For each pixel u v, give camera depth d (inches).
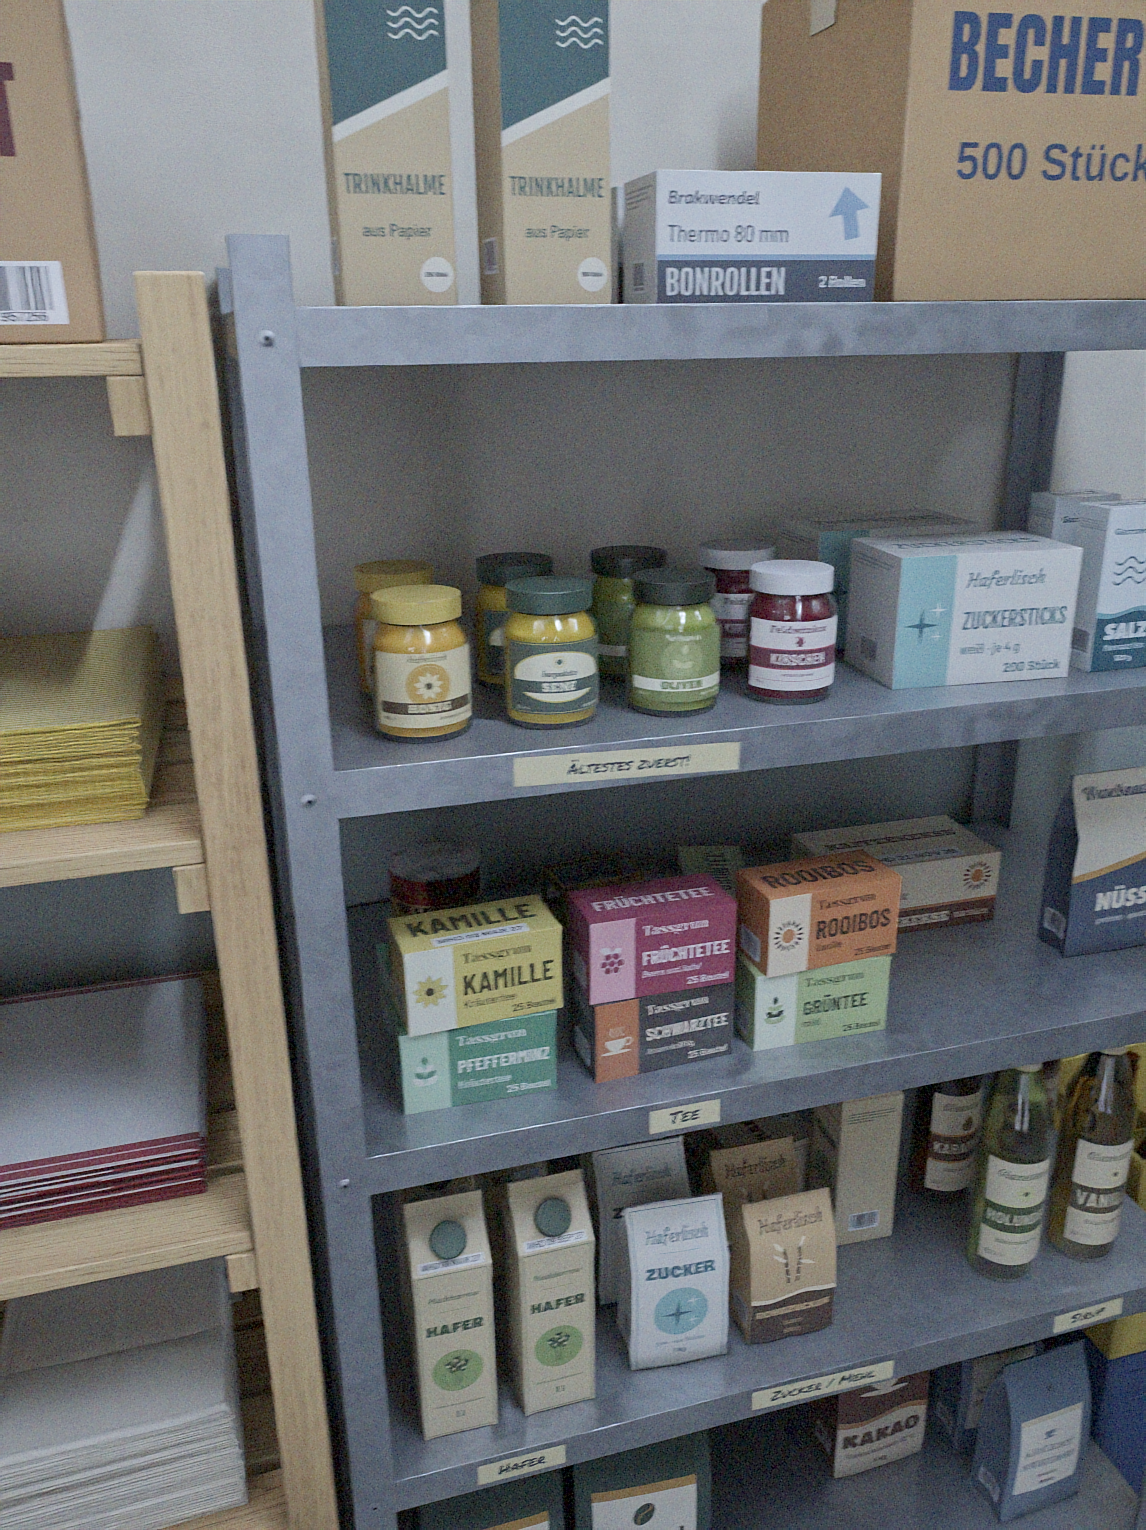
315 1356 39.15
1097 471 57.79
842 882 41.73
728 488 52.82
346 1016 35.51
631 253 35.15
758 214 33.28
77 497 45.64
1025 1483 55.02
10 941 50.32
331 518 48.50
